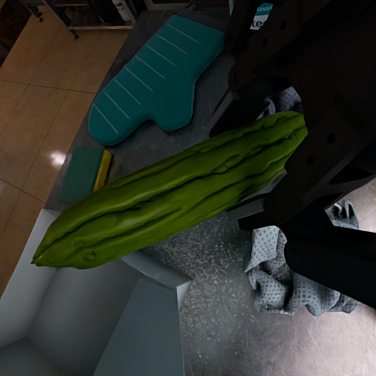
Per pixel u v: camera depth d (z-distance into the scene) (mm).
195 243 310
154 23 449
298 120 131
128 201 90
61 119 1711
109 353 88
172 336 124
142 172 100
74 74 1820
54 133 1691
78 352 307
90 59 1816
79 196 343
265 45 69
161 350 106
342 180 66
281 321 257
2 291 1446
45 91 1873
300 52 64
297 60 65
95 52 1824
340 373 228
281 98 301
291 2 57
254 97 106
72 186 352
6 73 2142
